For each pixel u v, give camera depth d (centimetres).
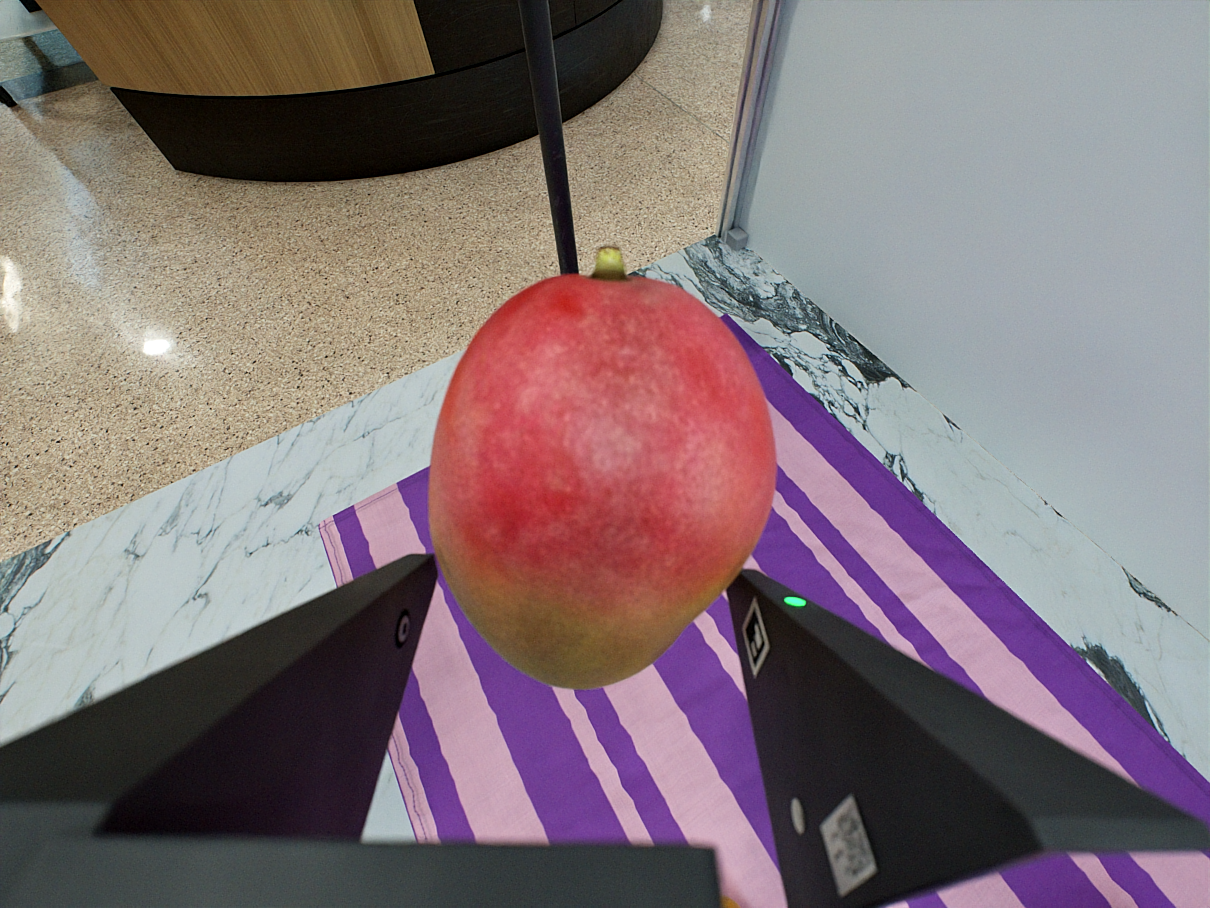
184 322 167.5
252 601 40.7
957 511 43.0
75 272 182.0
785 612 10.7
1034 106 31.4
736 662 37.3
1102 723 34.7
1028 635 37.8
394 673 11.2
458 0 170.3
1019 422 41.9
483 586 11.2
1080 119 29.8
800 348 52.8
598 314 9.8
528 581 10.4
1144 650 37.1
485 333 10.6
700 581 10.7
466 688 36.9
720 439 9.8
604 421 9.0
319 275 177.7
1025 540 41.6
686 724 35.4
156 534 44.0
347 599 9.8
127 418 147.8
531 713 36.0
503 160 211.5
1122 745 34.1
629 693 36.5
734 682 36.7
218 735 5.6
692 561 10.1
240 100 180.7
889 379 50.4
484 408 9.6
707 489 9.6
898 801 6.7
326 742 8.2
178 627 39.8
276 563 42.3
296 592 41.0
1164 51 25.8
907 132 38.7
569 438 9.0
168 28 162.4
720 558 10.6
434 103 191.4
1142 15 25.9
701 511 9.7
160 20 160.6
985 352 41.6
